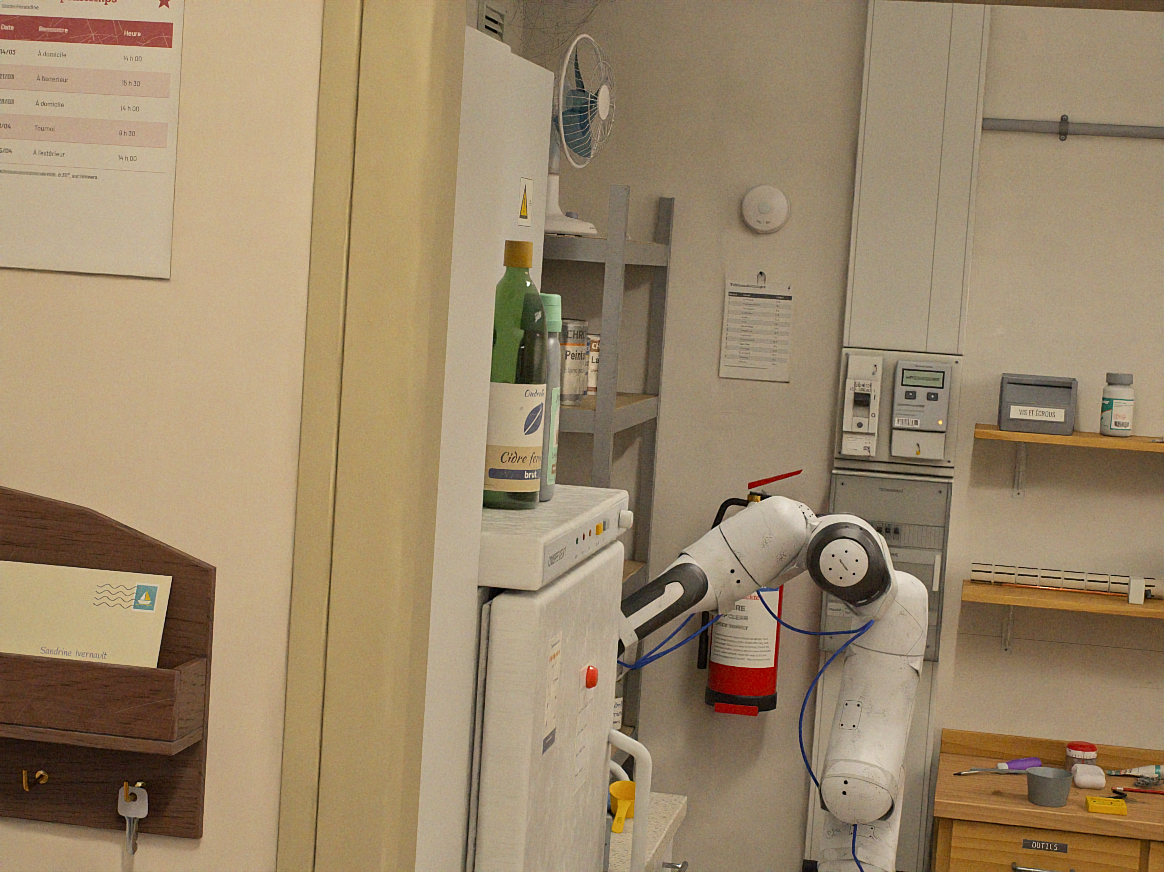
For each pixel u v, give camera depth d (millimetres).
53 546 1613
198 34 1580
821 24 4617
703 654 4635
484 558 2282
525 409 2492
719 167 4677
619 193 4080
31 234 1608
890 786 3099
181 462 1604
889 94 4537
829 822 3235
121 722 1548
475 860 2311
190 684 1566
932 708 4604
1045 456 4591
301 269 1577
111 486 1615
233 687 1608
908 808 4628
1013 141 4560
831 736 3164
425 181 1548
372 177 1552
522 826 2298
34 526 1615
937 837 4310
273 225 1579
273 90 1572
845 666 3182
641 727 4790
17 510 1616
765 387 4690
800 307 4665
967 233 4526
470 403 2165
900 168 4543
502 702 2289
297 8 1565
